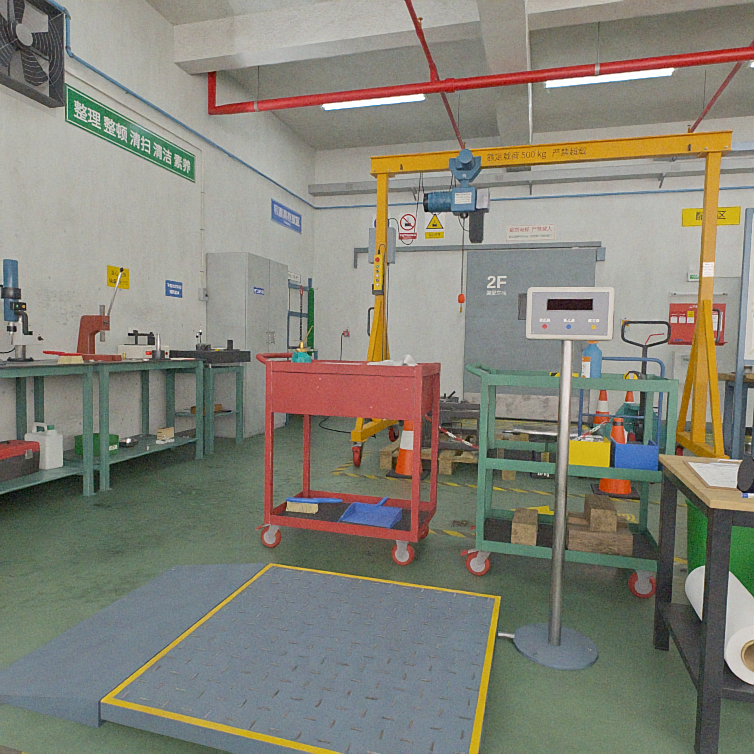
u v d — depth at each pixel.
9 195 3.407
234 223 5.909
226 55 4.708
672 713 1.466
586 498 2.404
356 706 1.358
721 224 6.545
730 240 6.533
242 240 6.080
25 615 1.902
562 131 6.986
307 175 7.683
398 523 2.555
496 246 7.196
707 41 4.887
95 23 4.000
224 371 4.809
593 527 2.241
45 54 3.553
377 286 4.710
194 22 4.773
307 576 2.104
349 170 7.784
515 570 2.379
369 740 1.243
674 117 6.500
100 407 3.451
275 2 4.465
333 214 7.881
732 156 6.485
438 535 2.794
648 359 3.855
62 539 2.621
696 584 1.630
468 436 5.098
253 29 4.625
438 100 6.190
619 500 3.508
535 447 2.615
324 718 1.313
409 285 7.627
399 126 6.955
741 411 4.136
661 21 4.605
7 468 3.009
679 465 1.627
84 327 3.700
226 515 3.035
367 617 1.800
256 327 5.523
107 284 4.201
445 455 4.113
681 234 6.672
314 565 2.384
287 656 1.567
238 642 1.634
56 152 3.723
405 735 1.262
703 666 1.292
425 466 4.366
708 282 4.069
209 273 5.429
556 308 1.686
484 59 5.281
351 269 7.847
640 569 2.090
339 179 7.831
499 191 7.234
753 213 3.995
